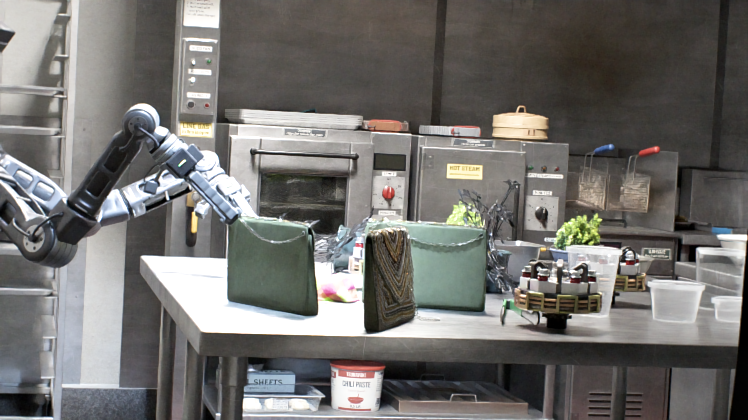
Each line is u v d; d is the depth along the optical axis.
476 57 6.735
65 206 3.259
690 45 6.923
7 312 6.413
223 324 3.008
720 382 3.902
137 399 6.534
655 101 6.907
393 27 6.656
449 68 6.715
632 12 6.861
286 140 5.796
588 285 3.200
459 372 6.805
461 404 6.100
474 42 6.729
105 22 6.423
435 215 5.920
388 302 3.080
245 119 5.864
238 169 5.767
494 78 6.757
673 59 6.911
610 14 6.842
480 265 3.434
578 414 6.078
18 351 6.431
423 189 5.904
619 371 4.551
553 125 6.821
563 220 6.073
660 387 6.140
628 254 3.738
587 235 4.006
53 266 3.306
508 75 6.768
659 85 6.906
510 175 5.968
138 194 3.895
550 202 6.057
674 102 6.924
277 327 3.007
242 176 5.772
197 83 5.679
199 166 3.928
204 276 3.893
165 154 3.229
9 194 3.340
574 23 6.812
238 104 6.546
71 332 6.468
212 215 6.168
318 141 5.820
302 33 6.581
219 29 5.718
